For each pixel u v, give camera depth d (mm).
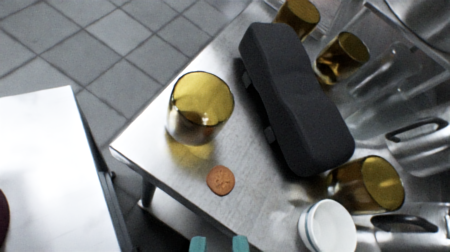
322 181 369
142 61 1370
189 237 835
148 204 763
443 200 441
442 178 468
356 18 504
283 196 335
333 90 478
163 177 290
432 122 363
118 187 1043
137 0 1566
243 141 352
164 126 319
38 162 363
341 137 314
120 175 1067
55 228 336
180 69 1438
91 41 1313
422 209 323
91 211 360
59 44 1240
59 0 1358
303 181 357
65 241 333
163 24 1551
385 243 343
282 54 348
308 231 276
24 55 1152
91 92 1187
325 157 292
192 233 844
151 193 560
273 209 321
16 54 1141
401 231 327
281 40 361
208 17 1731
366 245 346
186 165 306
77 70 1212
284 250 301
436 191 453
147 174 288
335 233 311
